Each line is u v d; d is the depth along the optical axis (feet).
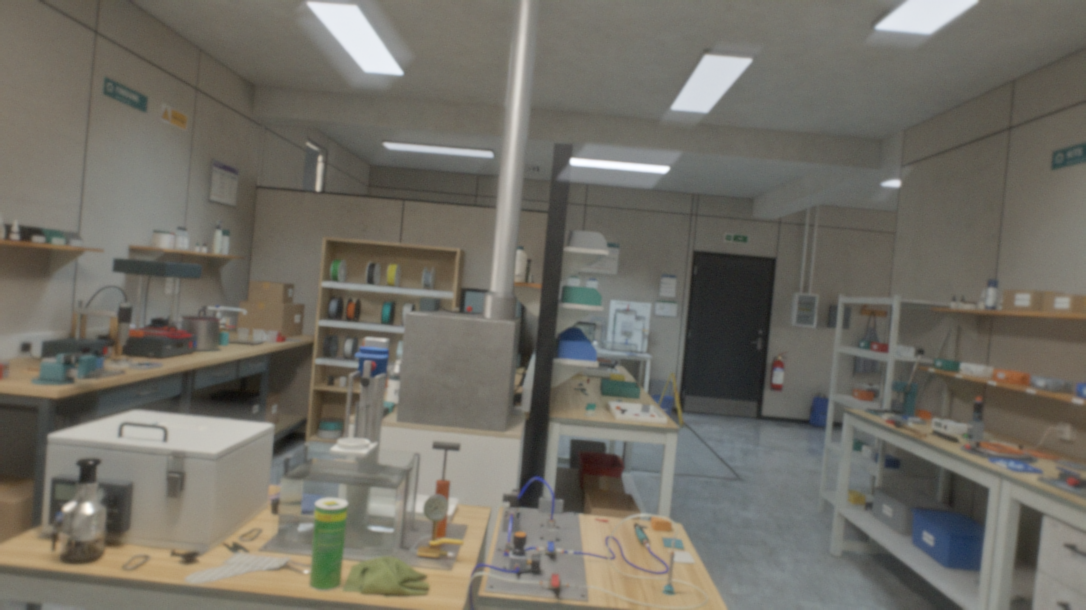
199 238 16.365
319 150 24.677
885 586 12.422
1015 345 12.244
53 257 11.511
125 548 5.150
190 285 16.149
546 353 10.223
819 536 14.946
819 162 18.234
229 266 18.023
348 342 18.475
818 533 15.146
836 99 15.172
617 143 18.329
